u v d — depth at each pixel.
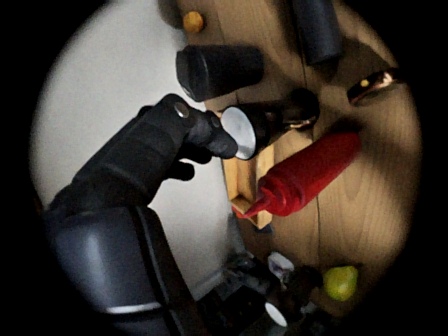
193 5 0.419
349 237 0.307
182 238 0.624
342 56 0.195
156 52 0.490
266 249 0.609
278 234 0.509
